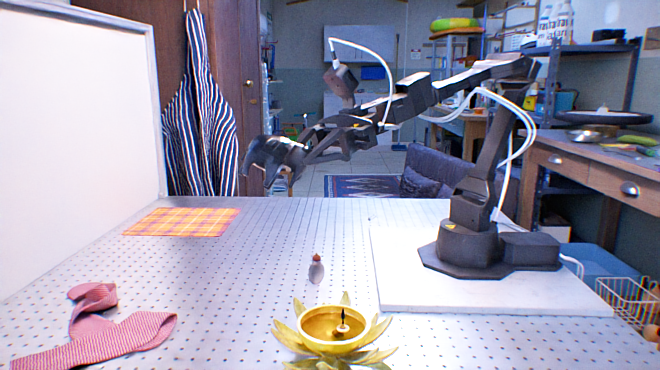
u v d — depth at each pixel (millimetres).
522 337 732
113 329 739
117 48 1258
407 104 811
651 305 2002
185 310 815
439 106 4463
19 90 884
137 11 1671
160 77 1729
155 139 1509
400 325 766
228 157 1733
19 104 884
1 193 840
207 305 832
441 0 6915
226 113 1733
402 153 6865
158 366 660
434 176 2950
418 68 7176
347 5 6969
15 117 874
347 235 1191
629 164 1541
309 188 4776
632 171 1525
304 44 7130
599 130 2153
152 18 1676
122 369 654
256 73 2594
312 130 764
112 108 1234
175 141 1772
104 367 658
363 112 786
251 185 2421
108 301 813
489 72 880
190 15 1624
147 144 1454
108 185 1217
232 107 2005
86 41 1108
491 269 928
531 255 946
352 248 1103
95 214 1155
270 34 6664
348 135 710
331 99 6857
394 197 4408
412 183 3103
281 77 7268
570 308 794
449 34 4655
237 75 2102
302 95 7330
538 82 3492
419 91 816
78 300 852
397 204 1473
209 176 1718
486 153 957
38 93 938
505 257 962
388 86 7258
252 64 2471
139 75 1393
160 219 1316
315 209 1419
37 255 940
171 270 980
